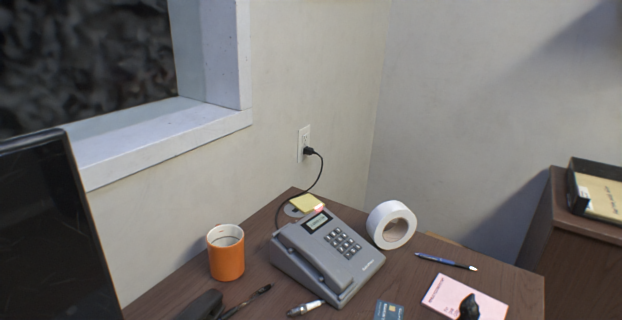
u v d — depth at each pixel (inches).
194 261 31.09
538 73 50.42
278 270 30.48
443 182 63.85
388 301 27.83
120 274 25.99
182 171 28.54
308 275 27.95
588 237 38.64
